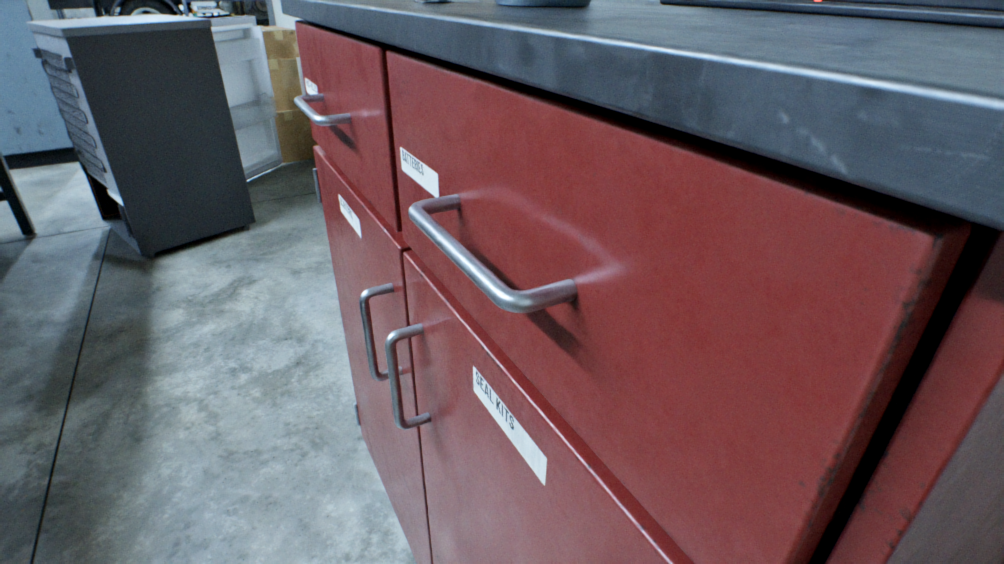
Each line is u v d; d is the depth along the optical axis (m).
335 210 0.828
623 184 0.218
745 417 0.189
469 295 0.402
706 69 0.155
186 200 2.136
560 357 0.299
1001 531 0.319
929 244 0.125
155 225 2.082
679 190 0.191
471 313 0.407
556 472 0.339
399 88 0.432
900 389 0.203
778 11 0.404
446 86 0.349
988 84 0.108
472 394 0.450
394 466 0.905
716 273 0.185
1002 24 0.289
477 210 0.352
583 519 0.321
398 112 0.449
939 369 0.146
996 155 0.100
